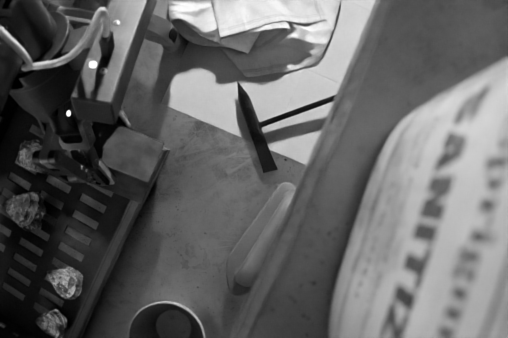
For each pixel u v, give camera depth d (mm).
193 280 715
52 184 721
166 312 709
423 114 186
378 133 241
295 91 721
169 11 700
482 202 100
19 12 338
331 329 217
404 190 164
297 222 226
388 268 153
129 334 643
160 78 724
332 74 722
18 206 690
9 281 712
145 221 718
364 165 240
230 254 681
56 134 421
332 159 241
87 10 680
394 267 148
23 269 713
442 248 115
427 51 242
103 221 714
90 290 646
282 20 692
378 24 228
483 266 90
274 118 705
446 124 146
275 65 721
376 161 230
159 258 716
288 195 643
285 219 237
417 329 113
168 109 723
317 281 239
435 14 242
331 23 719
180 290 714
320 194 240
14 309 711
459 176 119
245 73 718
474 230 100
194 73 723
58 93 393
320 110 720
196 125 722
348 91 227
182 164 720
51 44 378
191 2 697
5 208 699
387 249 161
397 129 221
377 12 229
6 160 718
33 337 701
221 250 716
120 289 715
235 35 699
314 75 722
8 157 718
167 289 715
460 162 121
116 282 715
